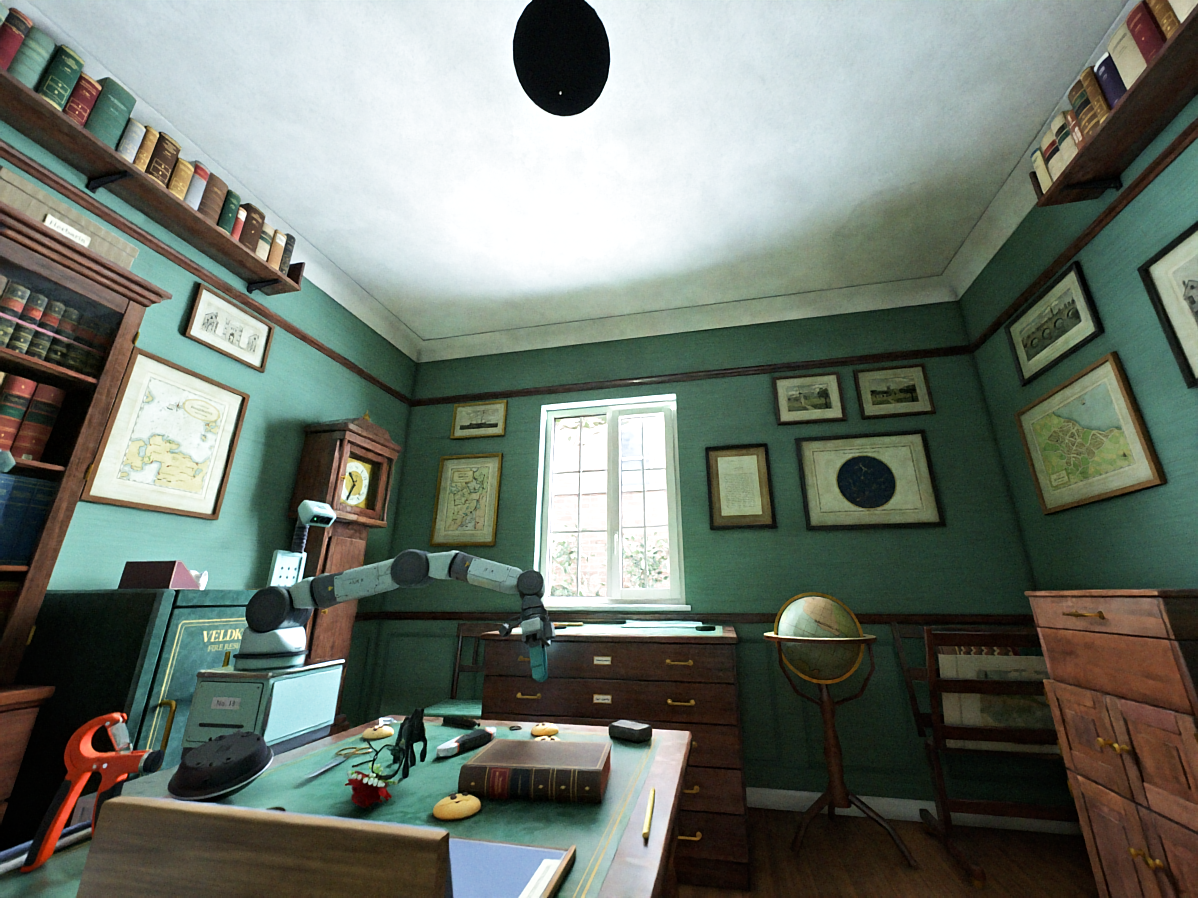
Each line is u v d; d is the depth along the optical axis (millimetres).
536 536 3244
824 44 1766
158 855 355
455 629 3148
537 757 784
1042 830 2225
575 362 3580
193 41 1751
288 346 2709
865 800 2400
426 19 1686
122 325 1653
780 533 2893
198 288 2232
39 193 1483
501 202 2470
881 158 2227
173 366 2097
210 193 2129
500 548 3254
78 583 1752
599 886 508
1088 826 1364
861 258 2887
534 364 3654
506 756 789
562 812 681
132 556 1919
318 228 2642
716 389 3269
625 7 1653
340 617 2625
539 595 1264
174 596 1550
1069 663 1422
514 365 3691
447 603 3215
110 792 571
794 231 2672
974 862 1833
